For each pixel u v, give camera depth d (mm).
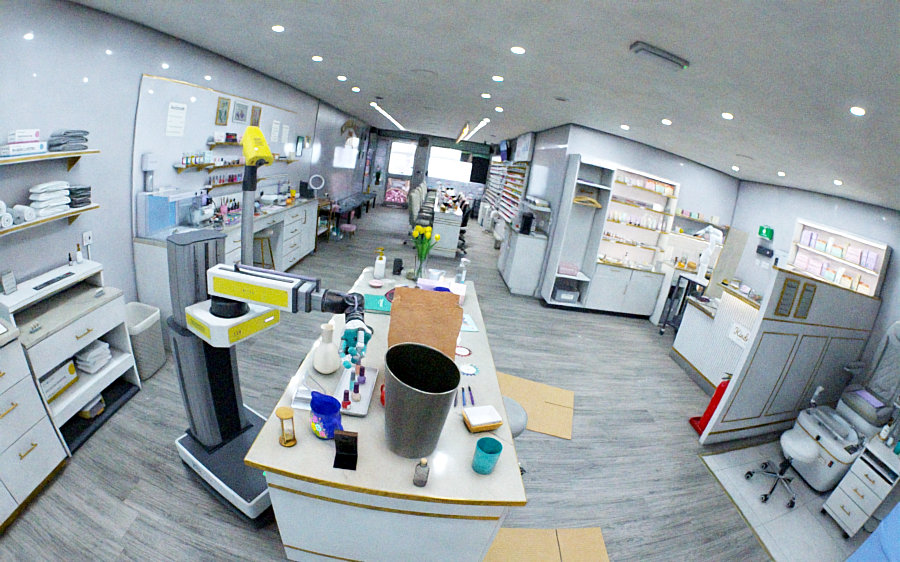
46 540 574
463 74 3039
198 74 2428
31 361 890
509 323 4081
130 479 1164
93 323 1369
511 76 2818
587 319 4534
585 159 4175
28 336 916
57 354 1076
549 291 4705
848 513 898
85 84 1273
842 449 1248
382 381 1378
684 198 4682
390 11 1730
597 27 1460
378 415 1176
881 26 359
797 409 2132
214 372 1327
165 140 2237
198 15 1612
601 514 1578
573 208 4732
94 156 1536
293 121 4779
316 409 1047
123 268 2011
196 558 947
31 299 996
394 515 946
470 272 5813
